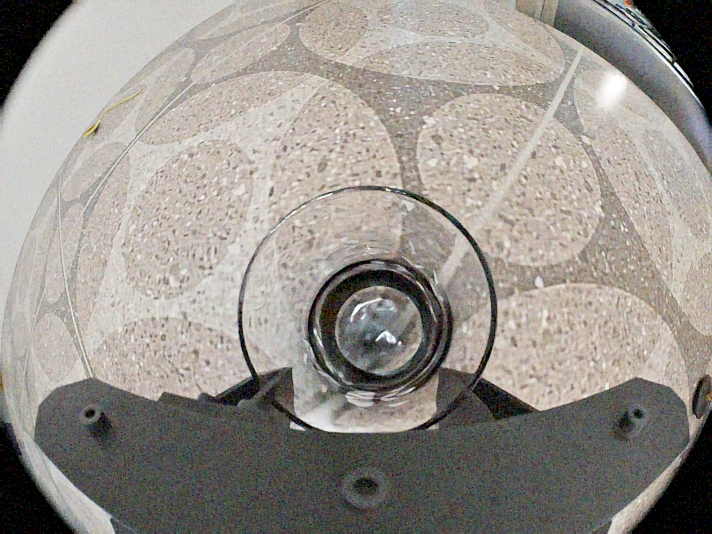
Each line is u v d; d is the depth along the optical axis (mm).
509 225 179
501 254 174
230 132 253
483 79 228
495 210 184
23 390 218
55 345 220
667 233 146
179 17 405
